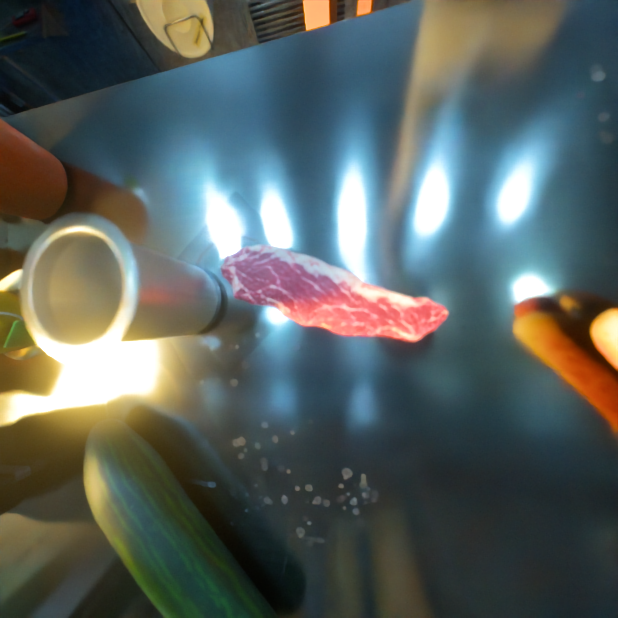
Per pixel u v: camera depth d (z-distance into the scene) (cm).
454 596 12.2
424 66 12.9
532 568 11.5
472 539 12.1
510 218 11.9
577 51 11.5
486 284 12.1
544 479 11.5
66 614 17.0
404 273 12.9
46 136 18.1
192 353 15.3
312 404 13.8
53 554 17.3
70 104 17.7
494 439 11.9
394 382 12.9
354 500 13.2
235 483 14.6
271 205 14.4
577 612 11.2
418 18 13.0
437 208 12.6
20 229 18.4
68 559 17.0
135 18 85.1
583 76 11.4
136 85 16.5
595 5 11.4
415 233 12.8
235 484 14.6
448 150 12.6
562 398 11.4
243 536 14.5
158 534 11.9
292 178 14.2
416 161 12.9
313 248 13.9
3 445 18.4
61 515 17.2
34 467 17.8
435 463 12.4
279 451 14.1
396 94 13.1
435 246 12.6
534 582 11.5
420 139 12.8
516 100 12.0
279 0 81.4
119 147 16.7
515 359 11.8
